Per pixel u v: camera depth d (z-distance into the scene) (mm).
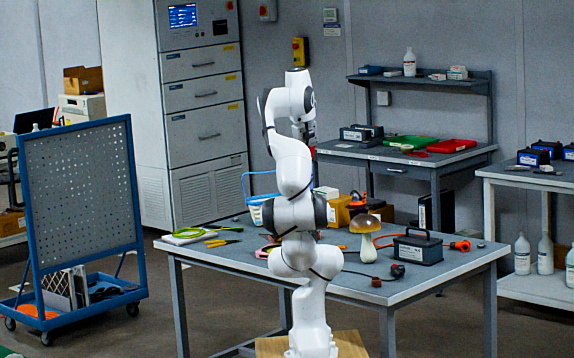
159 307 5934
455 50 6086
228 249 4199
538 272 5566
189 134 7146
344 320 5536
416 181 6508
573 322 5254
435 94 6261
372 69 6375
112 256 7027
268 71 7267
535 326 5244
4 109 10071
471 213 6248
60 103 8266
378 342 5193
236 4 7310
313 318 3500
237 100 7450
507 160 5519
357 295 3597
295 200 3184
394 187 6650
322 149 6170
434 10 6135
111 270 6707
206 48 7164
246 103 7500
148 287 6311
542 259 5521
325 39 6817
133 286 5770
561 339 5044
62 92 9240
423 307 5648
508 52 5823
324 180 7090
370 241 3875
